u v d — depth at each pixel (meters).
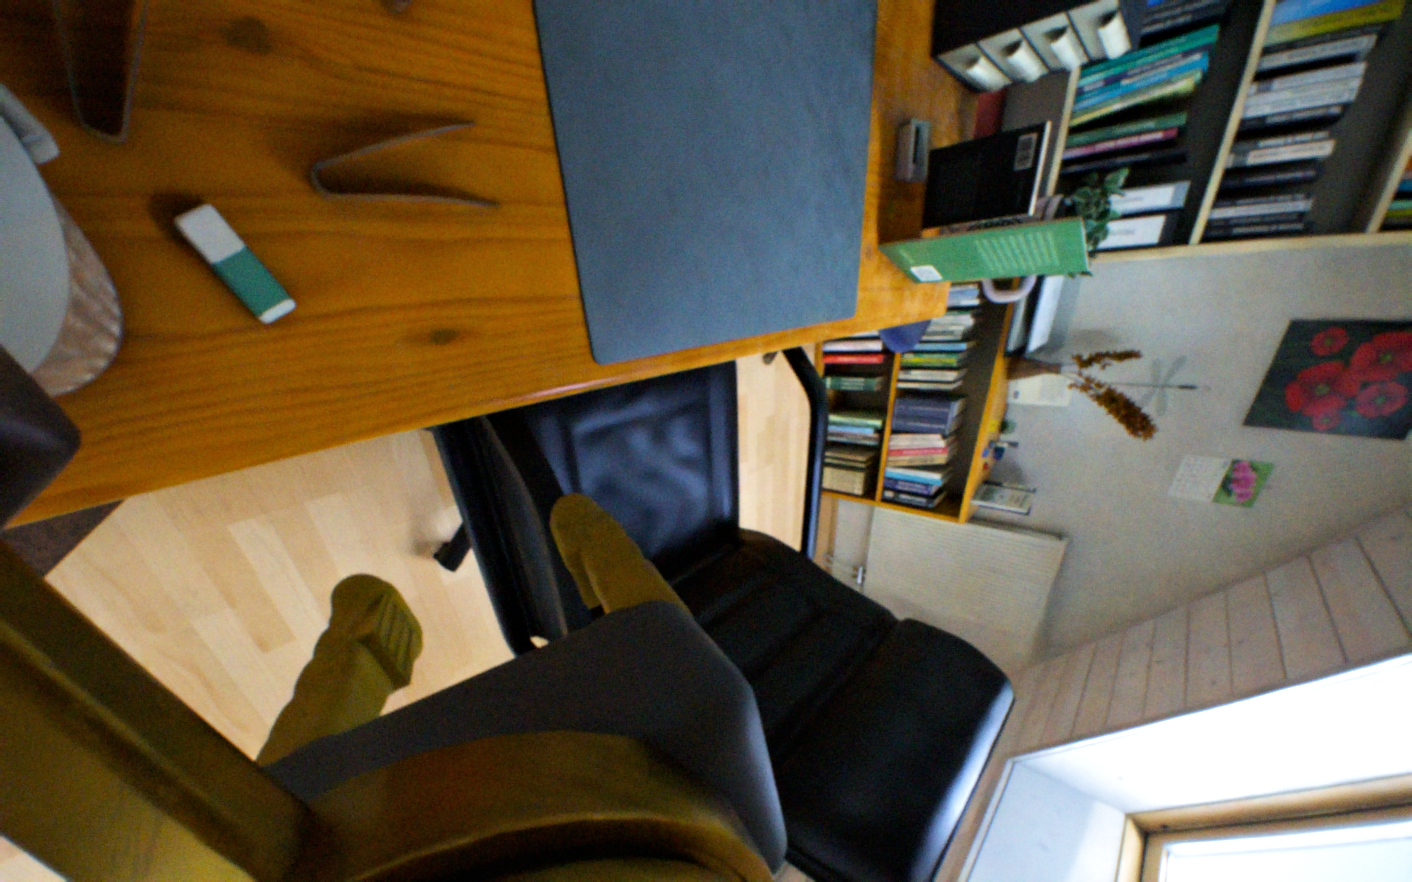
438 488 1.090
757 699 0.641
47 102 0.199
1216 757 1.232
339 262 0.295
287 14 0.244
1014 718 1.931
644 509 0.791
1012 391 1.765
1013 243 0.675
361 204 0.294
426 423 0.364
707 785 0.057
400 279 0.321
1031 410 1.819
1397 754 0.972
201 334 0.261
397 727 0.066
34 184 0.101
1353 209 1.105
